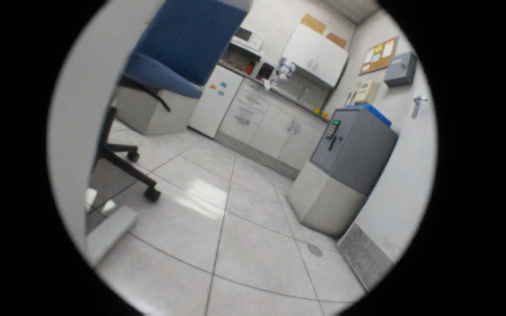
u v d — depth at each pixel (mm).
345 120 1179
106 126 541
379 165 1071
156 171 874
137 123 1244
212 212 792
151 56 715
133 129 1230
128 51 184
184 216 665
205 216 736
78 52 113
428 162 614
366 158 1064
